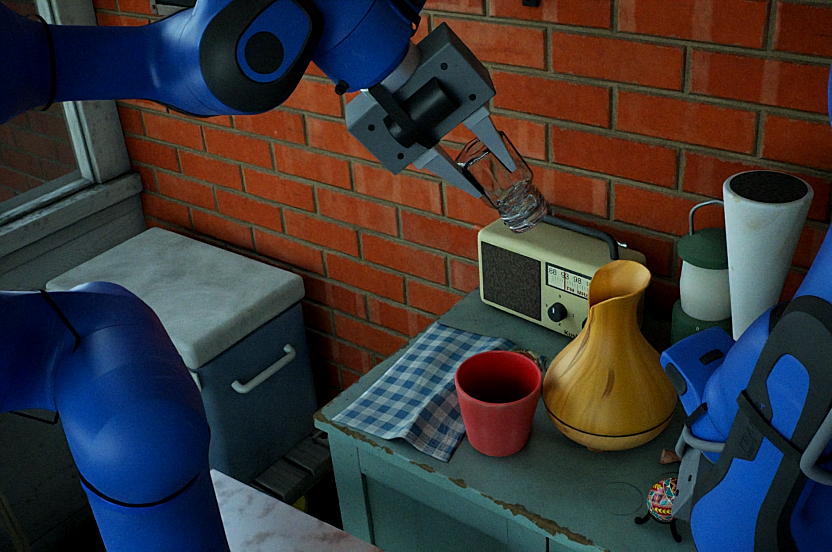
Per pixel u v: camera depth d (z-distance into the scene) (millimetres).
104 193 2063
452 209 1558
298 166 1762
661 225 1315
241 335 1688
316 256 1849
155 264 1874
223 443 1726
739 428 598
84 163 2073
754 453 586
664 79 1212
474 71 819
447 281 1646
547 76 1327
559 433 1167
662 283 1357
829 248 528
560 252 1296
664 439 1141
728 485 619
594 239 1322
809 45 1075
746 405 581
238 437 1754
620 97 1265
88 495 766
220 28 702
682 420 1170
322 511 2295
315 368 2028
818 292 528
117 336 738
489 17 1345
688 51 1177
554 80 1320
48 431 2138
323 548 1049
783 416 555
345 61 781
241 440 1763
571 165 1366
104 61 766
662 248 1330
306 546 1054
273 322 1755
